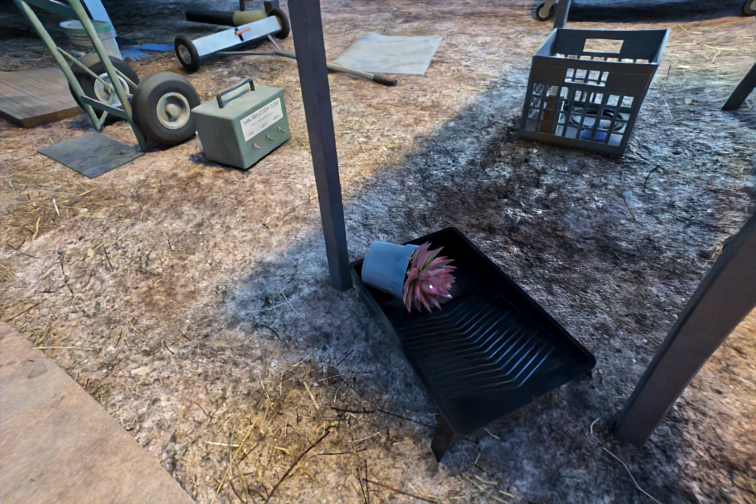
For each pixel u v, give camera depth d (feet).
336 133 5.331
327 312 3.087
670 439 2.314
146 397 2.644
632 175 4.243
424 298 2.826
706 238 3.484
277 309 3.137
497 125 5.253
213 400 2.603
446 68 6.928
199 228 3.954
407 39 8.255
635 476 2.183
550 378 2.354
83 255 3.742
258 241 3.761
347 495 2.158
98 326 3.108
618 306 2.991
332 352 2.821
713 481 2.197
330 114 2.415
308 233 3.810
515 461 2.240
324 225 2.878
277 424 2.464
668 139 4.745
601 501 2.103
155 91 4.806
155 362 2.839
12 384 2.798
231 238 3.814
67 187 4.648
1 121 6.004
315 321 3.030
